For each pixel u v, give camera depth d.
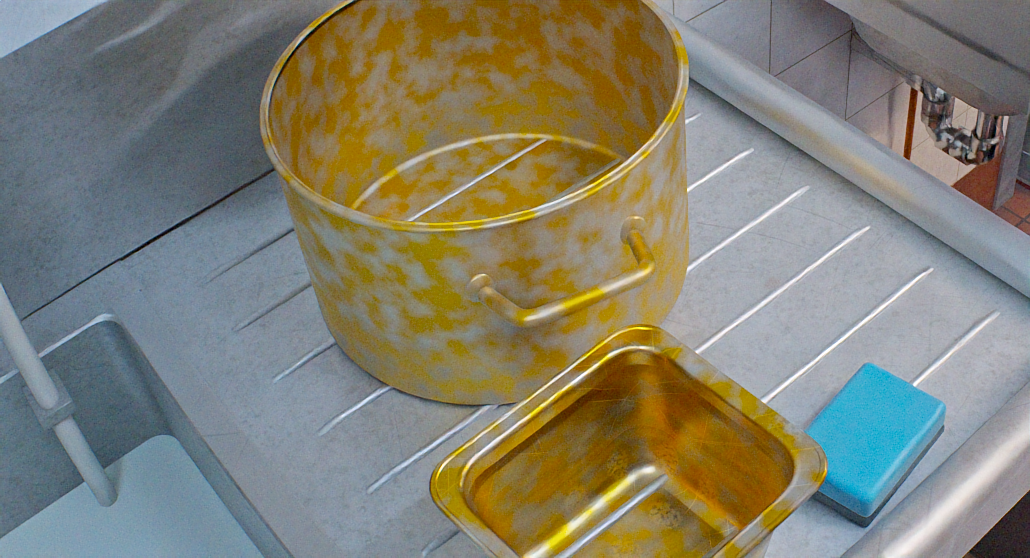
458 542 0.755
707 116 1.065
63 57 0.791
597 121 1.006
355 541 0.749
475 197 0.978
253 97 0.944
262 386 0.833
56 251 0.857
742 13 1.468
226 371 0.840
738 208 0.985
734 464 0.748
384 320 0.783
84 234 0.872
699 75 1.080
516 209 0.970
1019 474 0.808
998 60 1.214
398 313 0.773
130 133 0.867
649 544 0.763
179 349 0.849
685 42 1.089
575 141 1.029
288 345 0.862
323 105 0.891
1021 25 1.171
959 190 2.166
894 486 0.793
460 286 0.752
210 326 0.869
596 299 0.734
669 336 0.757
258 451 0.791
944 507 0.756
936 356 0.884
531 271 0.759
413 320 0.775
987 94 1.313
